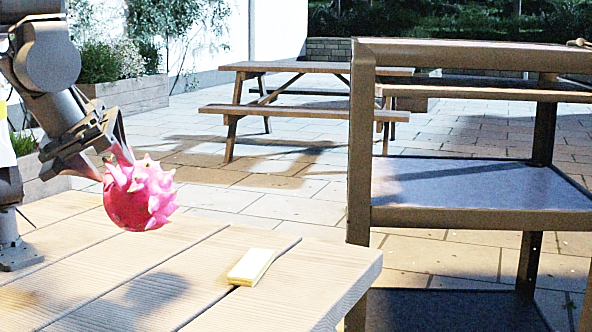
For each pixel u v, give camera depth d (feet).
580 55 4.058
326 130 19.758
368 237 4.532
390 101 14.635
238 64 16.165
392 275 8.456
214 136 18.589
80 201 3.808
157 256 2.934
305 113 13.937
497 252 9.277
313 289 2.595
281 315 2.356
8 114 18.959
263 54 38.990
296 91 18.300
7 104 18.900
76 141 2.023
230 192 12.541
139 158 15.551
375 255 2.982
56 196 3.907
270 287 2.611
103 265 2.803
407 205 4.596
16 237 2.929
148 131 19.388
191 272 2.754
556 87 4.428
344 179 13.654
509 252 9.268
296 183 13.289
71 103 2.049
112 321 2.266
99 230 3.281
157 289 2.565
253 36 36.581
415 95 4.110
